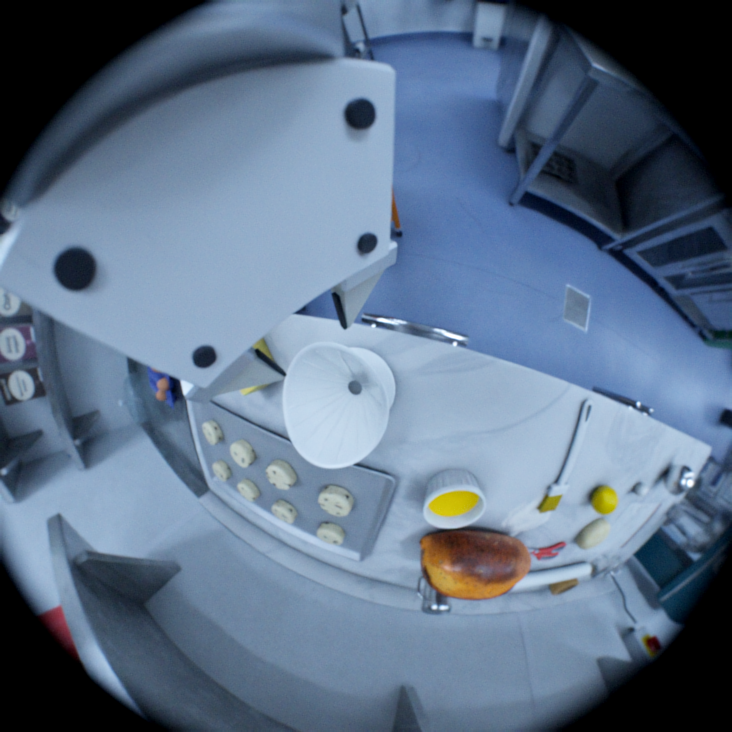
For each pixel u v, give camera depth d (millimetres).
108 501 217
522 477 209
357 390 253
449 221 852
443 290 966
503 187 666
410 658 140
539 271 754
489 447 218
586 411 162
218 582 241
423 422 237
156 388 460
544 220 641
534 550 212
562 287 720
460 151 659
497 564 160
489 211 756
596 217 361
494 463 219
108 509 196
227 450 384
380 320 348
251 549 388
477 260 867
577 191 357
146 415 685
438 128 622
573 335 755
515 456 209
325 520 335
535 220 666
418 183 827
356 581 357
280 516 337
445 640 176
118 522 193
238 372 60
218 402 354
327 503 278
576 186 346
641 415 114
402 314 1060
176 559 233
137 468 416
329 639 186
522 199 649
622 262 451
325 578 351
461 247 875
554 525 199
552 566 208
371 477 276
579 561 178
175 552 250
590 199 335
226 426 361
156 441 586
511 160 562
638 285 421
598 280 591
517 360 917
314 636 187
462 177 731
